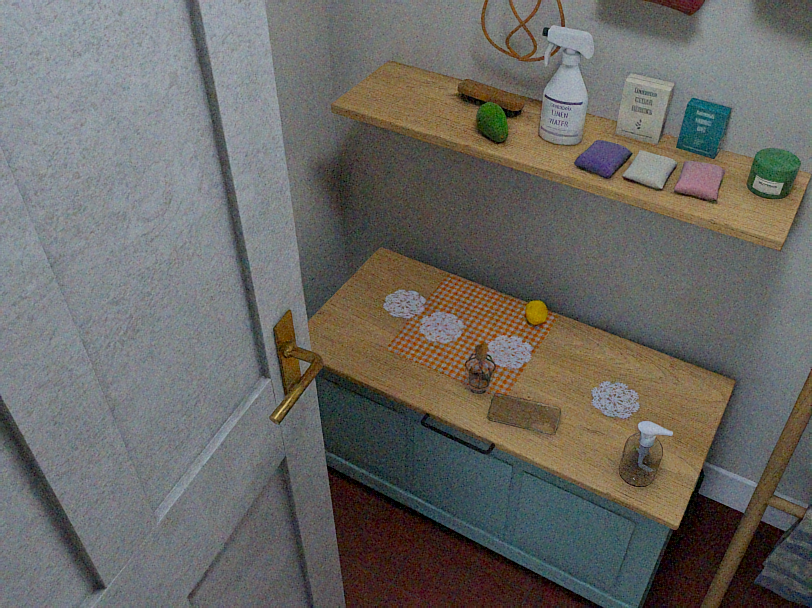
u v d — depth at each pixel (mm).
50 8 617
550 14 1555
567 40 1425
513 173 1834
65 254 706
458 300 1992
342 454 2097
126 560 912
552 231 1877
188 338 923
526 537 1858
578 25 1538
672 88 1484
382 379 1805
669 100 1499
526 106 1661
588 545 1745
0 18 579
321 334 1912
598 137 1570
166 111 775
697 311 1797
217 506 1079
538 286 2006
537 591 1938
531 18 1581
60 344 713
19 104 616
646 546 1648
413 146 1944
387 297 2003
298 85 1845
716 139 1483
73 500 793
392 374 1816
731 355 1821
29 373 688
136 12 701
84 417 772
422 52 1765
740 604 1909
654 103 1498
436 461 1864
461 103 1673
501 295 2003
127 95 720
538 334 1902
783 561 1685
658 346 1918
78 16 644
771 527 2059
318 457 1370
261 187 949
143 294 823
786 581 1716
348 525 2076
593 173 1479
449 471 1861
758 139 1488
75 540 829
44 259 667
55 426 738
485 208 1943
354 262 2333
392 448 1933
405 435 1878
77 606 873
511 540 1913
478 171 1885
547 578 1912
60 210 686
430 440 1824
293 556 1434
